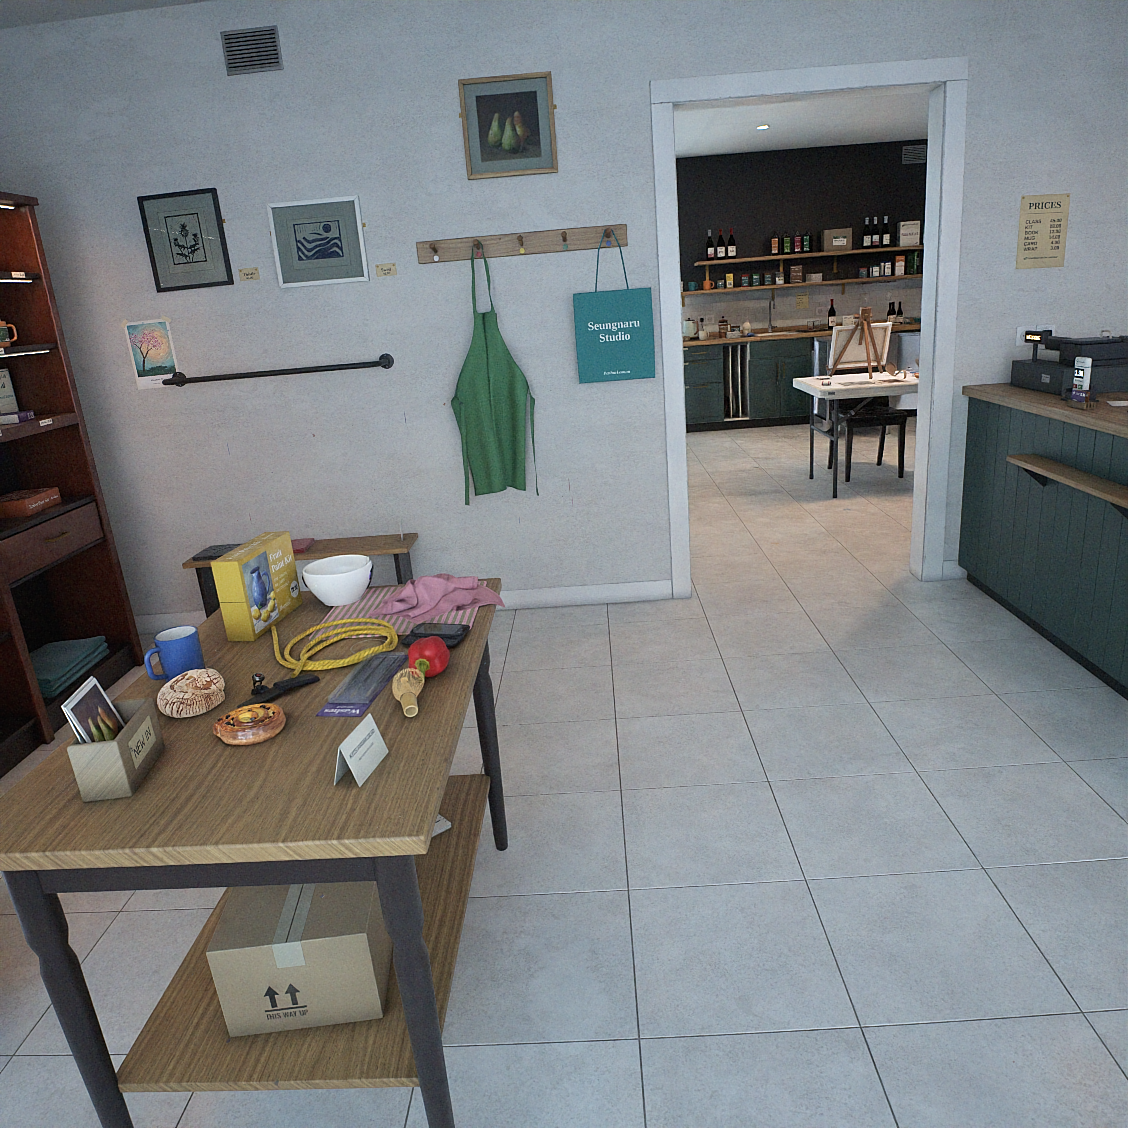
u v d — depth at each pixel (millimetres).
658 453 3768
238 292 3587
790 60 3263
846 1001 1675
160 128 3387
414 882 1179
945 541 3867
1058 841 2083
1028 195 3394
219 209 3471
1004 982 1682
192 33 3275
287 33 3270
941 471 3746
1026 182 3380
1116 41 3208
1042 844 2078
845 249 8197
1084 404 2819
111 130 3392
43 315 3225
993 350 3593
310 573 2006
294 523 3908
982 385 3601
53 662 3274
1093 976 1673
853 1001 1673
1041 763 2421
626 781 2517
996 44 3225
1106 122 3301
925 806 2273
